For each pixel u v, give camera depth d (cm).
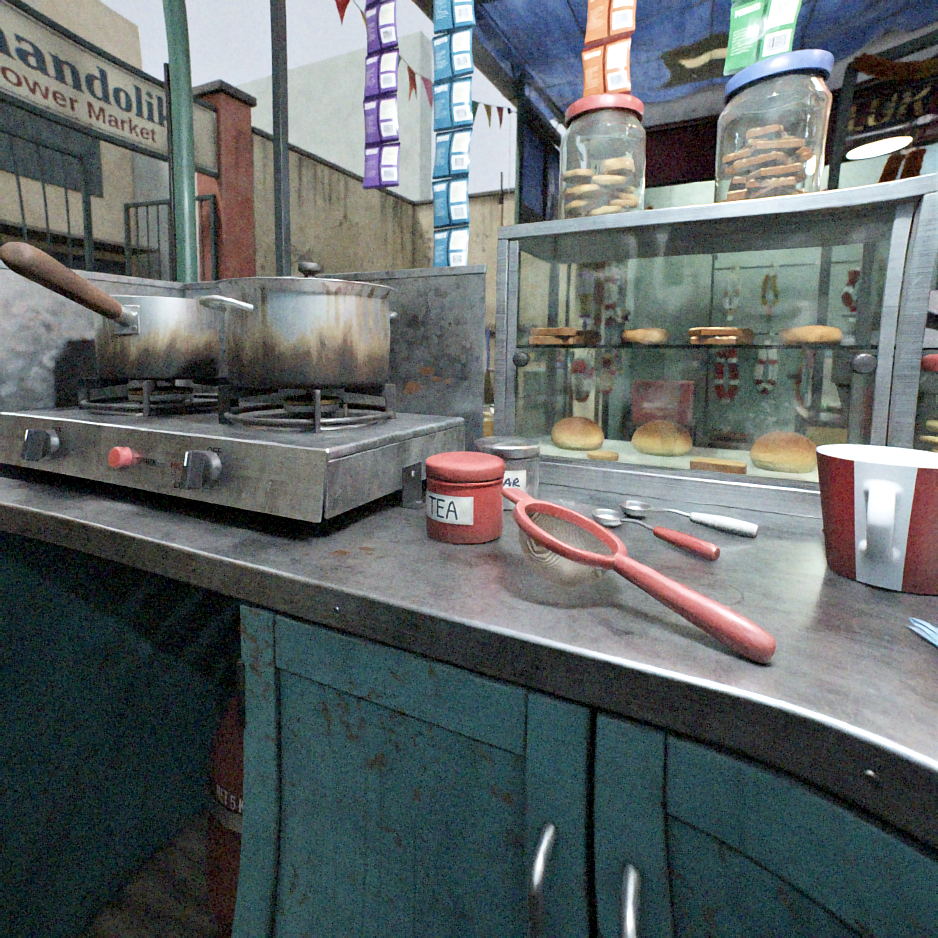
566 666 34.2
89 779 94.2
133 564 54.1
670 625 36.9
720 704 30.3
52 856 92.4
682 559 48.7
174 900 99.6
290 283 59.1
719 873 31.7
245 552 49.4
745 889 31.3
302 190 497.6
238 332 61.8
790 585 43.5
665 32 282.5
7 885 89.0
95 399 82.9
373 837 43.2
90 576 90.8
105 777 96.2
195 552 49.8
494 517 52.3
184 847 106.8
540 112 368.4
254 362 61.0
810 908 30.1
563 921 35.7
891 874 28.2
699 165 389.8
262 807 48.1
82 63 340.6
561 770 35.0
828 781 28.5
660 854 32.6
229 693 117.5
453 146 103.8
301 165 495.1
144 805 102.8
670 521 59.6
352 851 44.3
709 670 31.7
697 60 313.5
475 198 623.6
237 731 87.0
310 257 510.2
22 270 56.0
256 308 60.3
